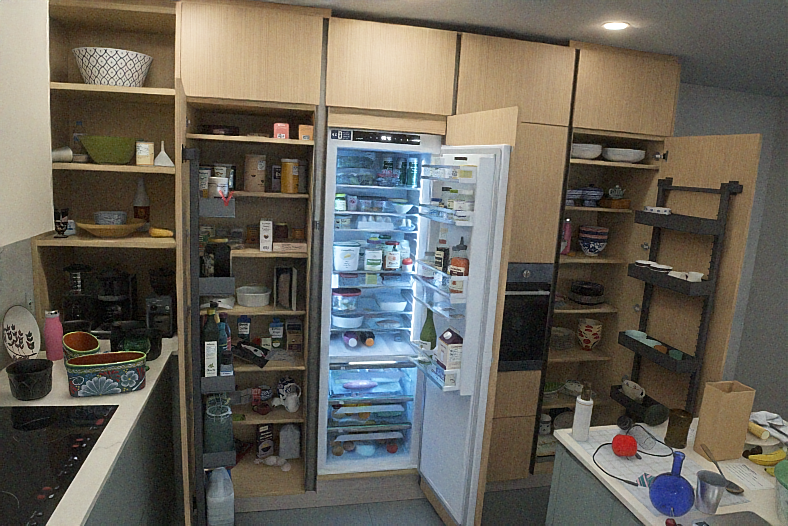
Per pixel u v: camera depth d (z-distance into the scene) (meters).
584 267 3.437
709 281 2.394
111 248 2.810
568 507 1.775
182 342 1.843
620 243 3.153
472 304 2.116
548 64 2.546
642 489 1.512
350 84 2.362
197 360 1.934
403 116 2.461
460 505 2.291
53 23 2.393
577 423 1.784
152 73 2.695
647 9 2.015
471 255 2.082
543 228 2.703
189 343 2.492
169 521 2.383
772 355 3.657
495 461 2.905
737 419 1.663
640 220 2.708
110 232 2.437
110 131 2.702
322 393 2.672
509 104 2.541
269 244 2.691
